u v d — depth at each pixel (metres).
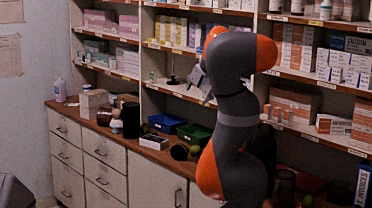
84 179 3.073
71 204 3.297
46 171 3.467
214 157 1.445
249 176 1.449
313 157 2.145
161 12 2.719
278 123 2.035
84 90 3.336
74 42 3.325
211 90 1.894
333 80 1.792
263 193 1.488
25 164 3.328
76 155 3.074
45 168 3.455
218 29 1.716
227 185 1.448
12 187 2.171
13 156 3.246
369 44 1.726
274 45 1.360
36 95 3.265
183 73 2.739
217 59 1.337
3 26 2.973
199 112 2.696
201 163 1.484
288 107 2.081
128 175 2.610
